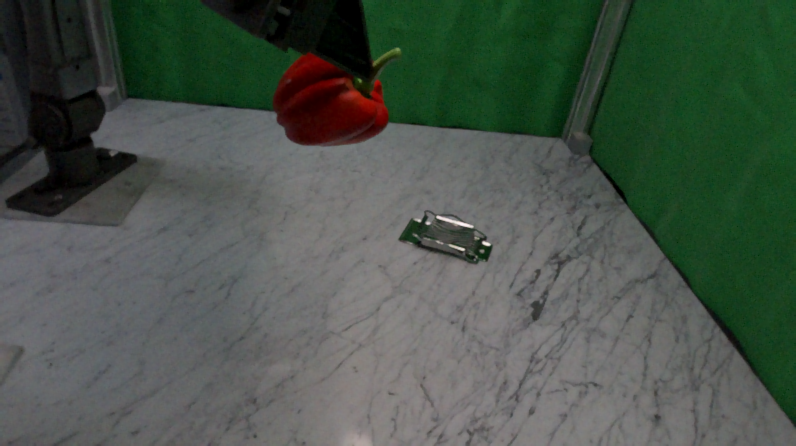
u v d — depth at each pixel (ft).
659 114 2.904
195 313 1.983
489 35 3.478
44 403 1.599
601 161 3.532
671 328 2.228
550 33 3.499
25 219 2.342
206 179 2.809
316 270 2.278
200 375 1.750
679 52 2.770
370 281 2.258
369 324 2.041
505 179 3.217
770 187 2.073
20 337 1.796
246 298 2.083
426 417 1.715
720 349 2.153
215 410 1.646
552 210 2.961
